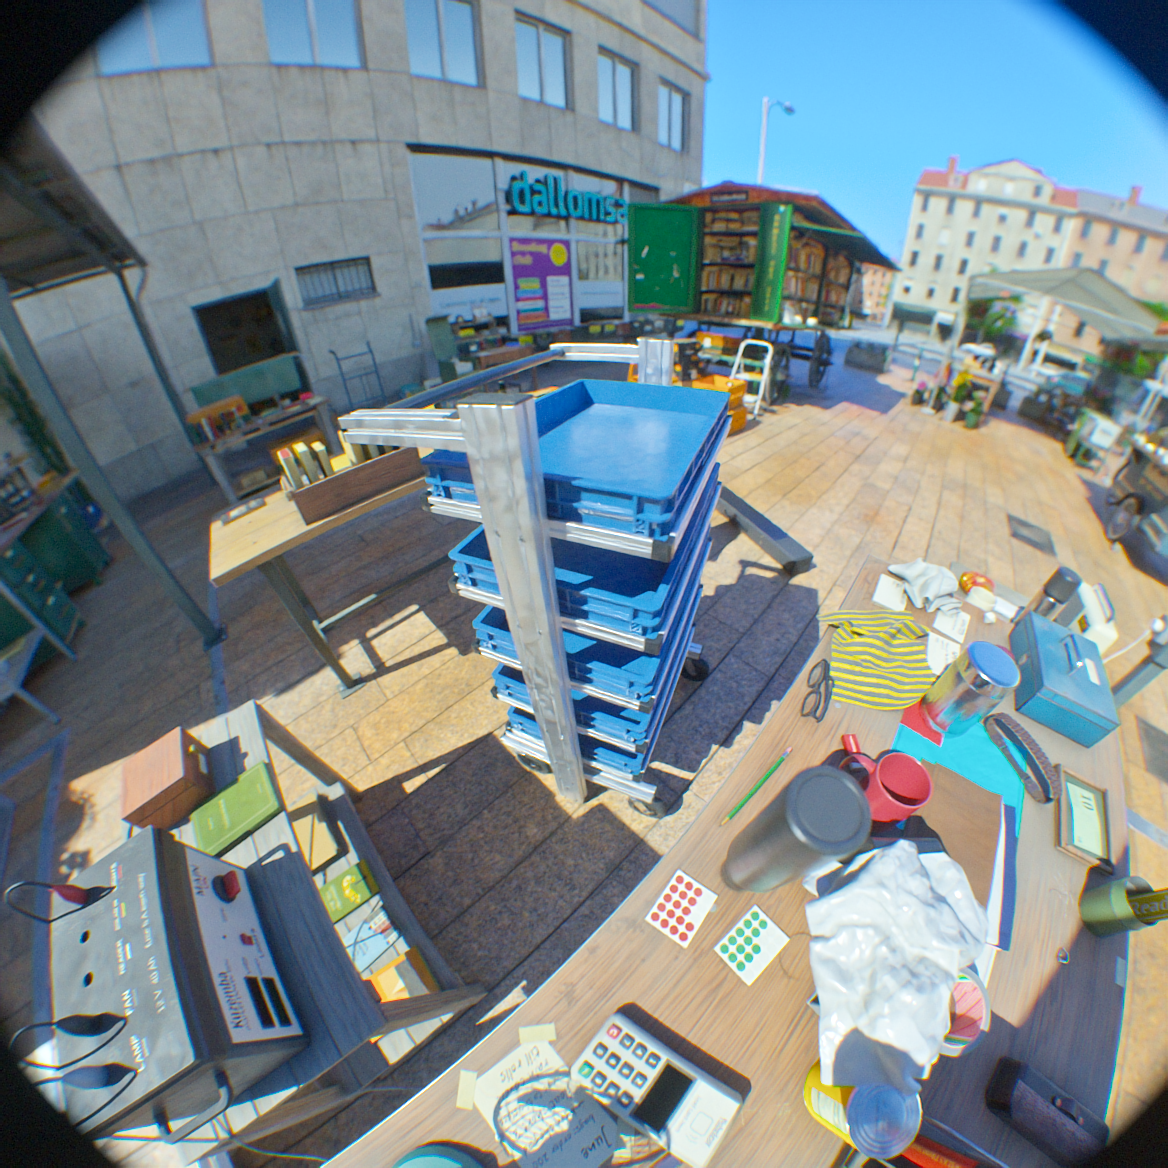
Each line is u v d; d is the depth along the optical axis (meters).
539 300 7.252
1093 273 2.626
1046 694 0.497
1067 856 0.352
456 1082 0.256
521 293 6.895
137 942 0.239
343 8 2.191
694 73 5.809
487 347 4.220
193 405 3.872
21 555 1.309
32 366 0.682
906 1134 0.147
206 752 0.654
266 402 6.445
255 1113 0.235
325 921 0.462
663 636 0.602
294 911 0.465
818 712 0.603
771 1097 0.237
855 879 0.307
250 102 2.329
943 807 0.441
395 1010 0.410
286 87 2.464
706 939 0.373
